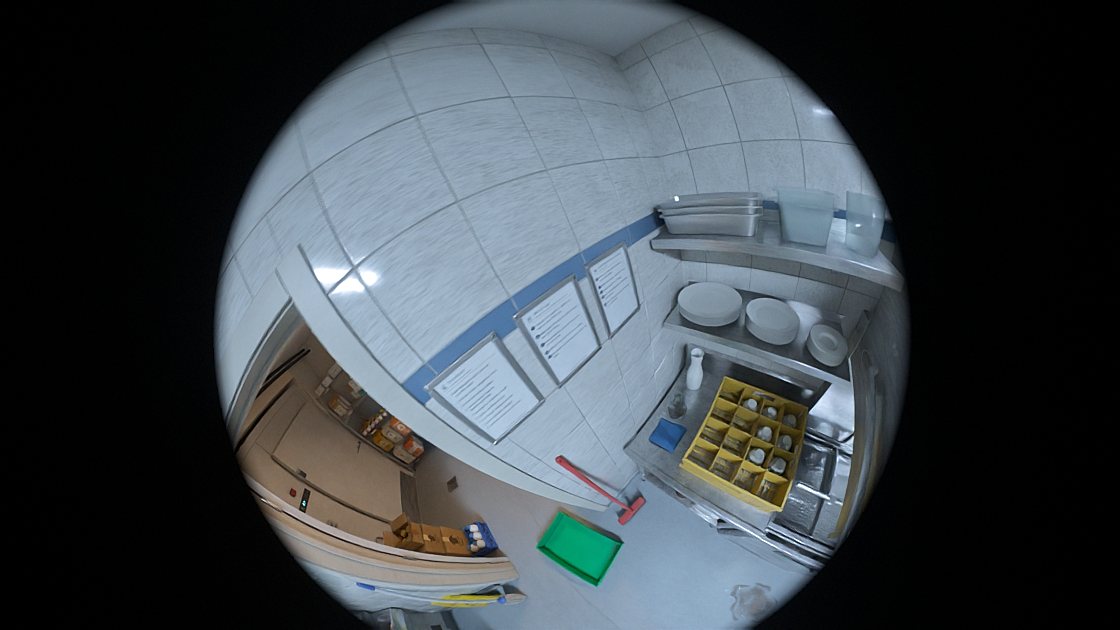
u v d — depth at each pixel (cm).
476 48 11.7
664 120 40.0
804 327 37.9
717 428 71.5
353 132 9.9
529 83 22.1
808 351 32.6
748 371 74.5
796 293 41.4
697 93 24.7
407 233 22.9
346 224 16.0
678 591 48.7
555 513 134.0
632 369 72.2
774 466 41.6
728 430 64.4
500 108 22.4
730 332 54.9
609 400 68.3
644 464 77.0
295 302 12.6
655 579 63.4
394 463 191.1
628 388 74.6
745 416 66.5
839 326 27.5
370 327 22.8
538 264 38.6
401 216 21.4
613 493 116.8
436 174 22.1
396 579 27.4
